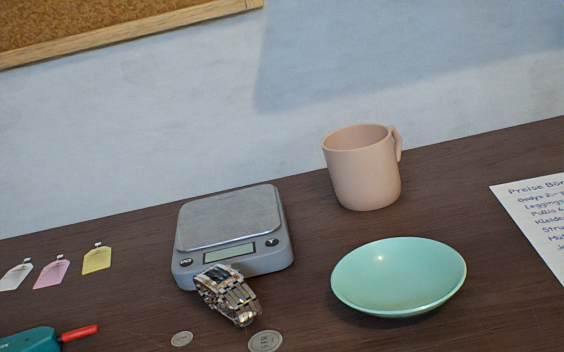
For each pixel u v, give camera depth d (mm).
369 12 766
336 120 837
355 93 819
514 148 772
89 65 783
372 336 516
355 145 750
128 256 747
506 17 778
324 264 632
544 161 723
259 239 654
